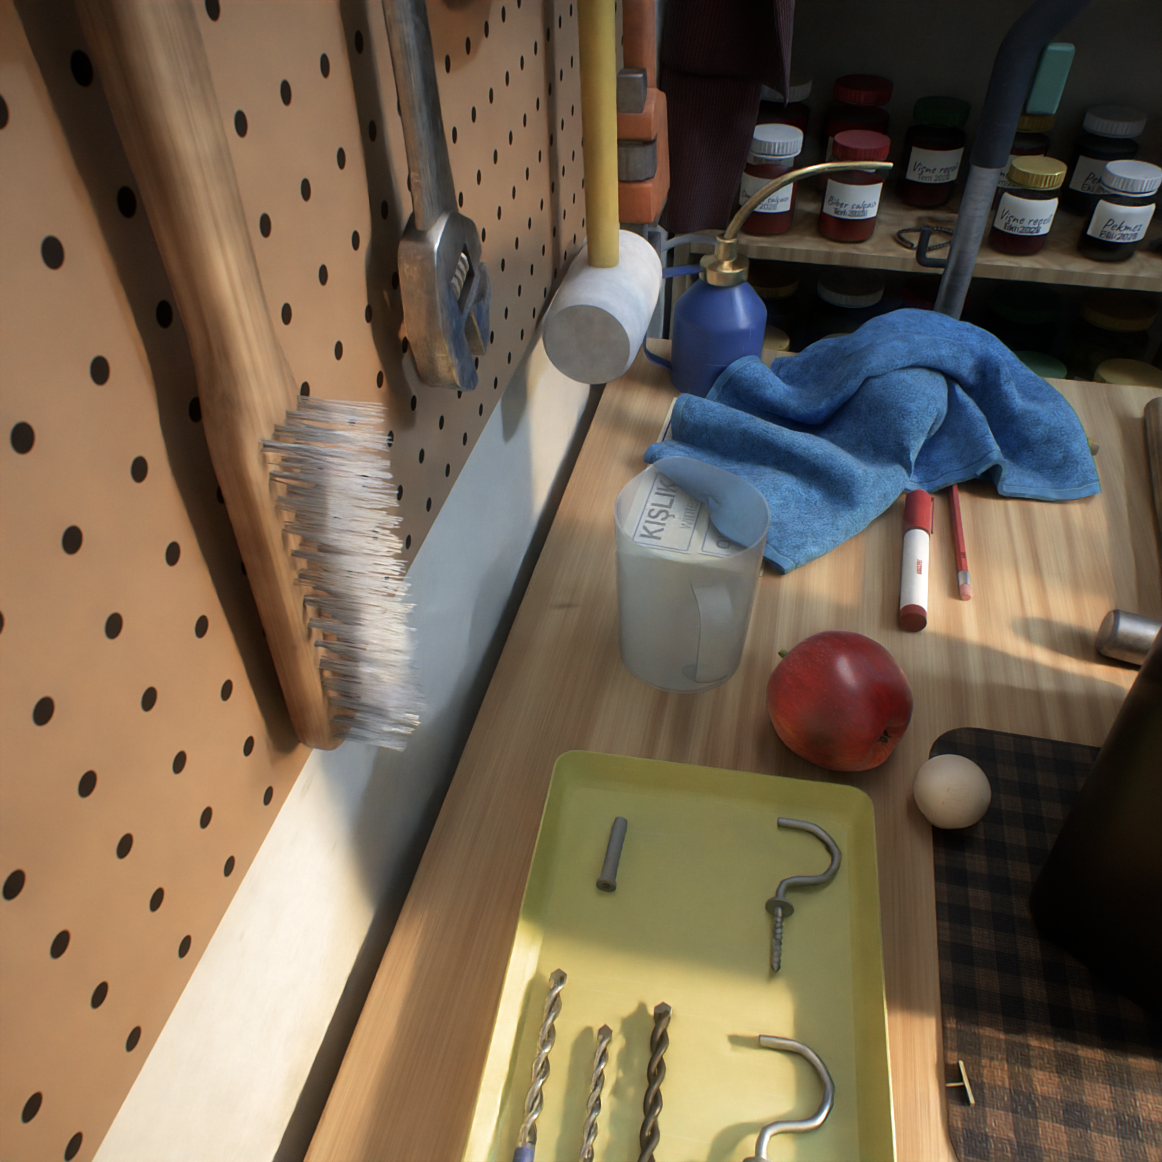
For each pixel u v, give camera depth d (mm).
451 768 594
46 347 188
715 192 1051
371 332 333
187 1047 326
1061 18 812
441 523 508
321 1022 443
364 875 470
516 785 540
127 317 209
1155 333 1445
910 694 516
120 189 202
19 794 198
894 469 701
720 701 584
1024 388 766
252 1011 371
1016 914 481
